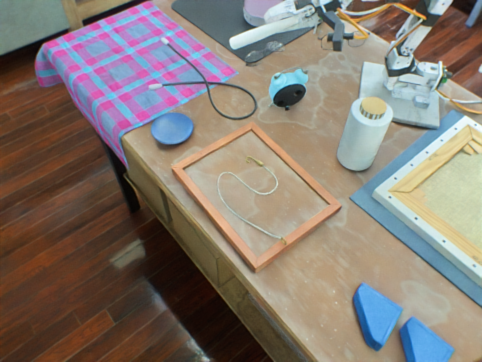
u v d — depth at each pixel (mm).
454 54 2235
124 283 1448
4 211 1617
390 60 838
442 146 807
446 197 755
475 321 628
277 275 669
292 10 730
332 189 771
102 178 1717
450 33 2349
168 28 1065
